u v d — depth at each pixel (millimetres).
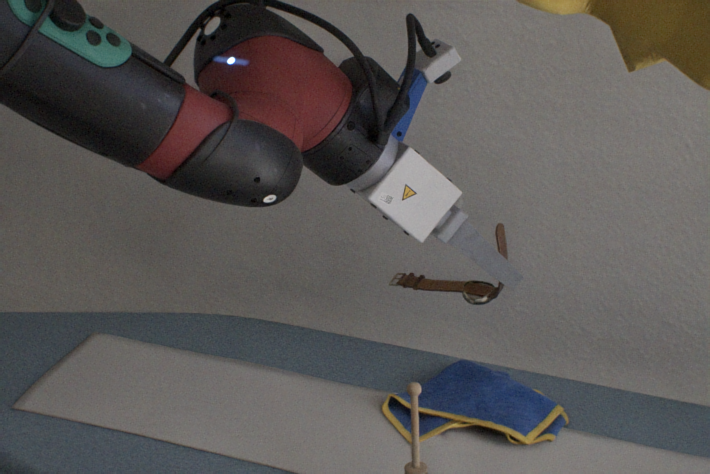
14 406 1888
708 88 1422
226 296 2091
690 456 1778
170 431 1840
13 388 1922
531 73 1837
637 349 1908
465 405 1837
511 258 1926
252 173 1547
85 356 1972
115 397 1898
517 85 1848
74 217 2134
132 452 1810
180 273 2104
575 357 1941
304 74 1644
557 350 1946
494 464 1775
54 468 1788
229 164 1533
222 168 1533
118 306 2159
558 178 1869
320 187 1986
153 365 1952
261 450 1806
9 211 2169
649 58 1559
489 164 1894
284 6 1654
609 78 1806
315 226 2008
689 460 1772
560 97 1834
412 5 1860
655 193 1833
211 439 1825
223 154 1527
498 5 1823
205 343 1997
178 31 1982
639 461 1773
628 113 1812
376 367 1944
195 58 1655
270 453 1801
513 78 1847
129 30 2006
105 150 1514
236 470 1778
